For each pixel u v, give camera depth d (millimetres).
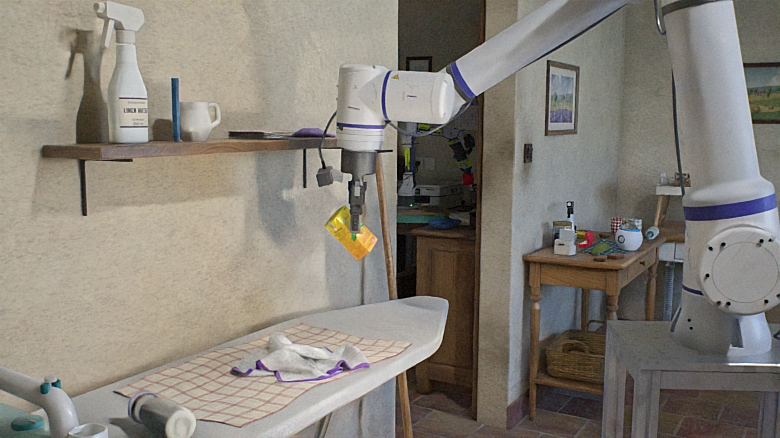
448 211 4744
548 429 3351
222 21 1643
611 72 4420
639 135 4631
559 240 3348
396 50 2288
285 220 1884
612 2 1505
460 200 5183
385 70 1538
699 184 1367
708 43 1312
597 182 4324
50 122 1301
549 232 3649
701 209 1349
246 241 1763
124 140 1317
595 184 4291
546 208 3586
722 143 1326
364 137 1540
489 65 1578
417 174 5427
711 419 3463
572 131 3811
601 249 3339
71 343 1369
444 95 1482
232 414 1212
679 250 3954
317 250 2010
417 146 5402
